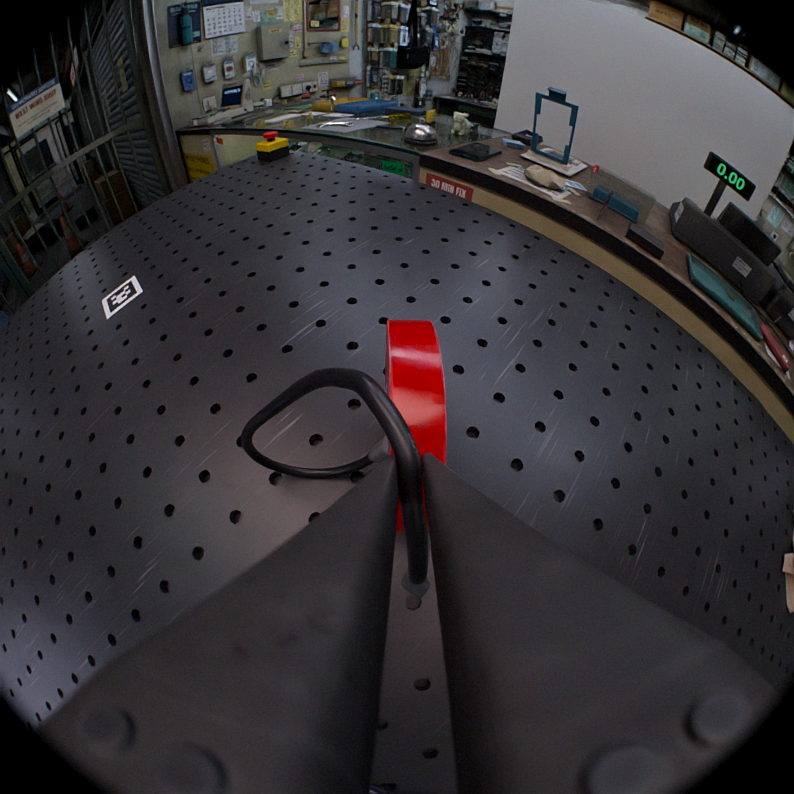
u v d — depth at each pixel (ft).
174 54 2.499
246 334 1.146
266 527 0.785
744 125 1.050
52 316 1.233
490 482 0.884
